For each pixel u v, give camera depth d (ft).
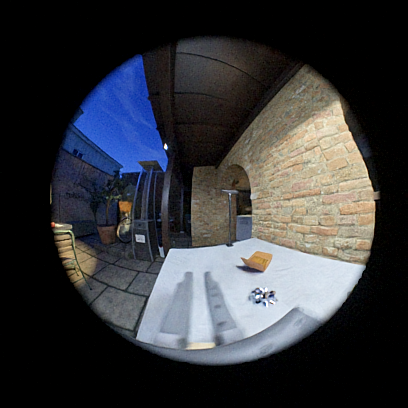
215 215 8.011
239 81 1.072
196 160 7.216
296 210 1.539
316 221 0.969
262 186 2.865
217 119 3.166
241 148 4.144
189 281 0.203
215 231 7.811
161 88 0.752
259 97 1.678
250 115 2.595
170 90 0.936
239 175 11.126
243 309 0.353
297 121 0.991
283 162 1.876
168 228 3.675
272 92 1.046
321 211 0.886
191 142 4.672
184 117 2.641
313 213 1.077
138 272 2.176
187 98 1.693
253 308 0.338
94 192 3.612
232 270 1.080
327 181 0.733
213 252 1.790
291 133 1.340
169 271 0.932
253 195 3.350
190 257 1.496
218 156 7.066
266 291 0.464
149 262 3.297
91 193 3.189
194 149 5.528
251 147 3.305
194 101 1.913
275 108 1.442
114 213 7.465
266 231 2.501
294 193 1.612
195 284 0.756
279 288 0.481
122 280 1.210
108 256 1.892
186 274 0.250
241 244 2.195
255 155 3.111
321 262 0.453
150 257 3.511
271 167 2.378
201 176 8.059
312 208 1.113
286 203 1.874
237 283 0.766
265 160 2.614
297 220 1.483
